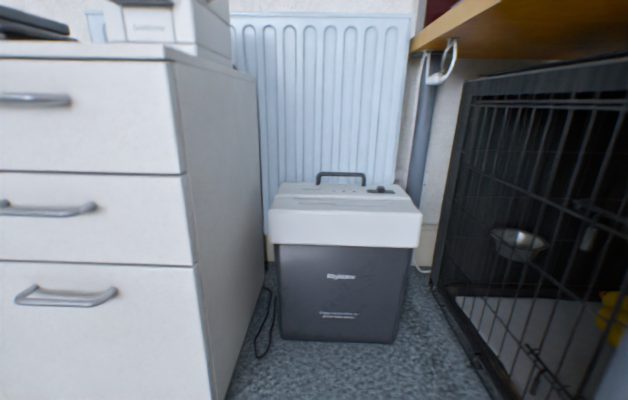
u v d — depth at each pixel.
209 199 0.425
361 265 0.639
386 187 0.744
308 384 0.616
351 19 0.690
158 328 0.416
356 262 0.637
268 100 0.762
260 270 0.808
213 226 0.444
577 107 0.408
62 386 0.461
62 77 0.308
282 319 0.702
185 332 0.417
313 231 0.608
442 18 0.542
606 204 0.824
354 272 0.646
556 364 0.647
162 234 0.366
